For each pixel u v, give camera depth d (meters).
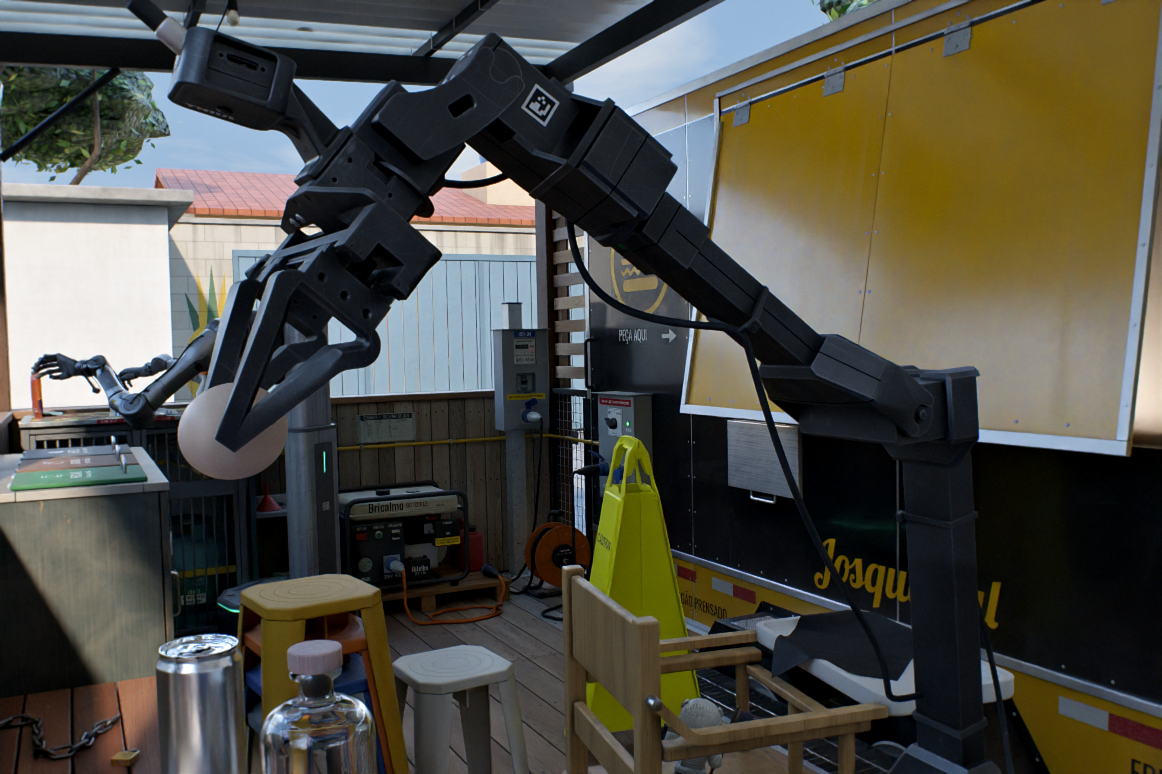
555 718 3.340
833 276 3.312
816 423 0.635
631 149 0.491
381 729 2.152
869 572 3.390
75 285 8.641
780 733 1.290
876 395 0.557
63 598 2.437
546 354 5.293
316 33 5.008
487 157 0.525
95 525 2.465
